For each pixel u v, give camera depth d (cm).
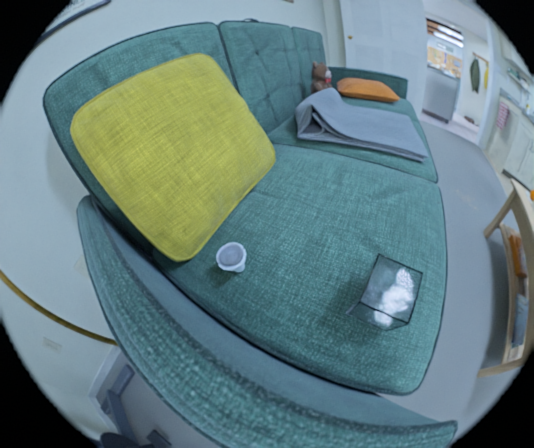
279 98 76.1
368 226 35.2
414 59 108.2
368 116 66.6
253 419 6.6
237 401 7.8
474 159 105.0
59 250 29.3
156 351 10.1
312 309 26.1
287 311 26.7
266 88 67.3
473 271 50.7
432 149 120.4
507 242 38.0
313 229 37.2
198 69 30.3
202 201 32.7
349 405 10.5
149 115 23.6
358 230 35.1
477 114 161.3
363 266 29.4
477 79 107.9
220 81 34.1
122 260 18.4
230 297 30.1
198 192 31.7
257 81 60.5
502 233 42.6
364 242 33.1
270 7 65.7
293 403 8.0
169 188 27.6
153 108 24.0
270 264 32.7
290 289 29.0
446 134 139.8
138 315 12.5
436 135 138.0
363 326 22.5
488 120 87.2
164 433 23.3
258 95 63.9
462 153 113.1
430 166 45.5
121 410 22.1
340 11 109.2
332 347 21.9
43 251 22.7
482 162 100.5
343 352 21.0
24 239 14.7
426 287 23.7
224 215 41.4
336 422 6.0
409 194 38.0
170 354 10.1
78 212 29.5
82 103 17.6
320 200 42.5
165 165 26.6
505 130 60.5
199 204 32.4
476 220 67.2
